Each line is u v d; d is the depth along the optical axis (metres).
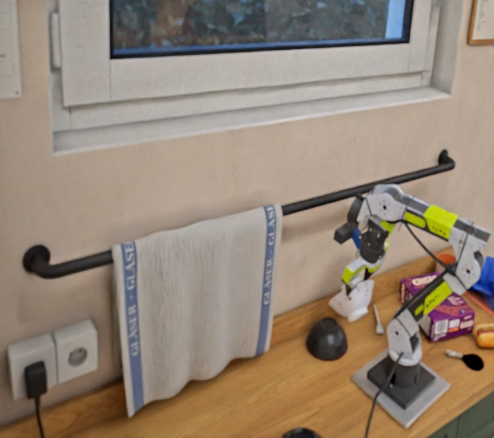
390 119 1.742
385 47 1.762
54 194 1.155
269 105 1.561
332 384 1.542
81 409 1.292
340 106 1.640
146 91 1.306
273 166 1.497
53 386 1.256
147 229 1.308
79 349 1.248
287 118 1.494
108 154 1.206
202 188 1.375
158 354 1.316
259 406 1.441
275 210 1.446
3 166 1.081
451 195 2.049
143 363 1.305
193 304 1.351
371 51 1.728
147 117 1.342
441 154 1.940
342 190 1.599
